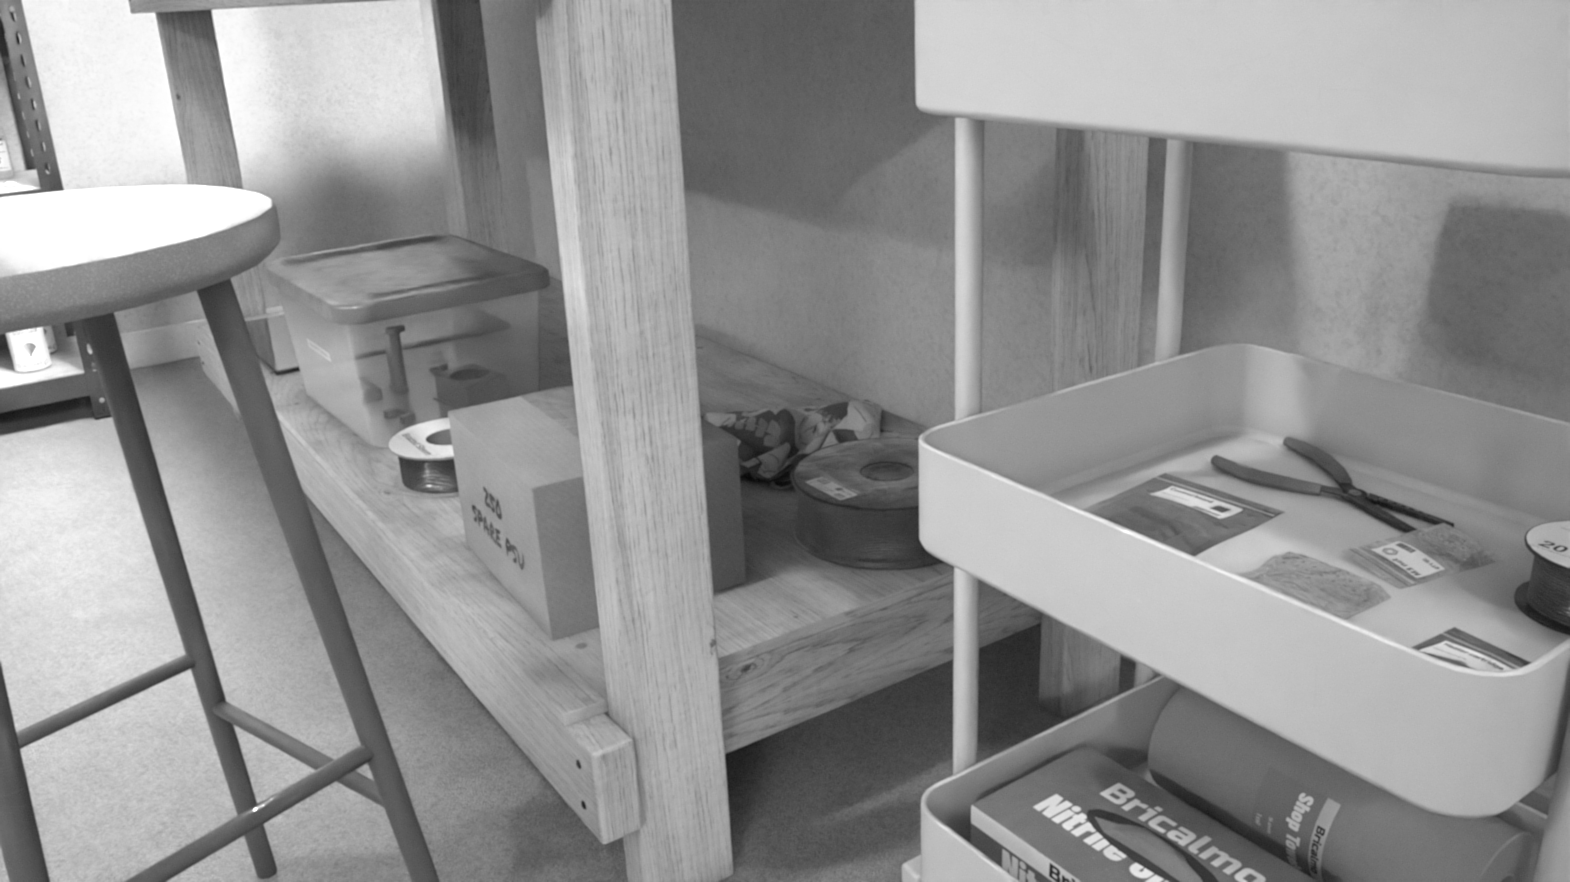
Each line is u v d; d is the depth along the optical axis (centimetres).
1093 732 104.9
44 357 244.6
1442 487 89.2
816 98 171.4
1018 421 89.6
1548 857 58.5
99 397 244.5
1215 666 65.4
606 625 100.2
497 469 116.8
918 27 73.4
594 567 99.4
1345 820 88.0
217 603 168.0
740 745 114.0
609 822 101.6
